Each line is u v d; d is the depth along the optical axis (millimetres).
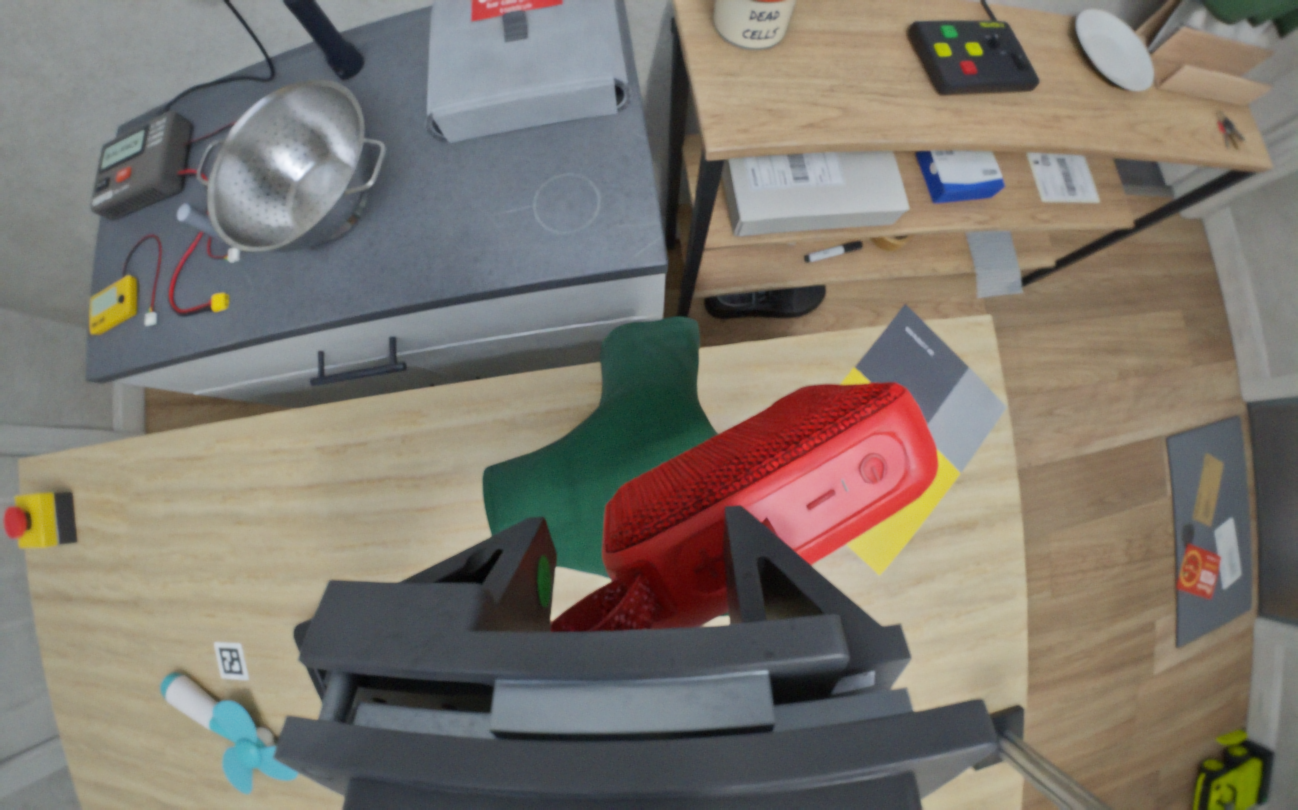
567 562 295
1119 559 1212
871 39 521
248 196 422
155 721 459
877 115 511
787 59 520
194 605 471
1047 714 1179
